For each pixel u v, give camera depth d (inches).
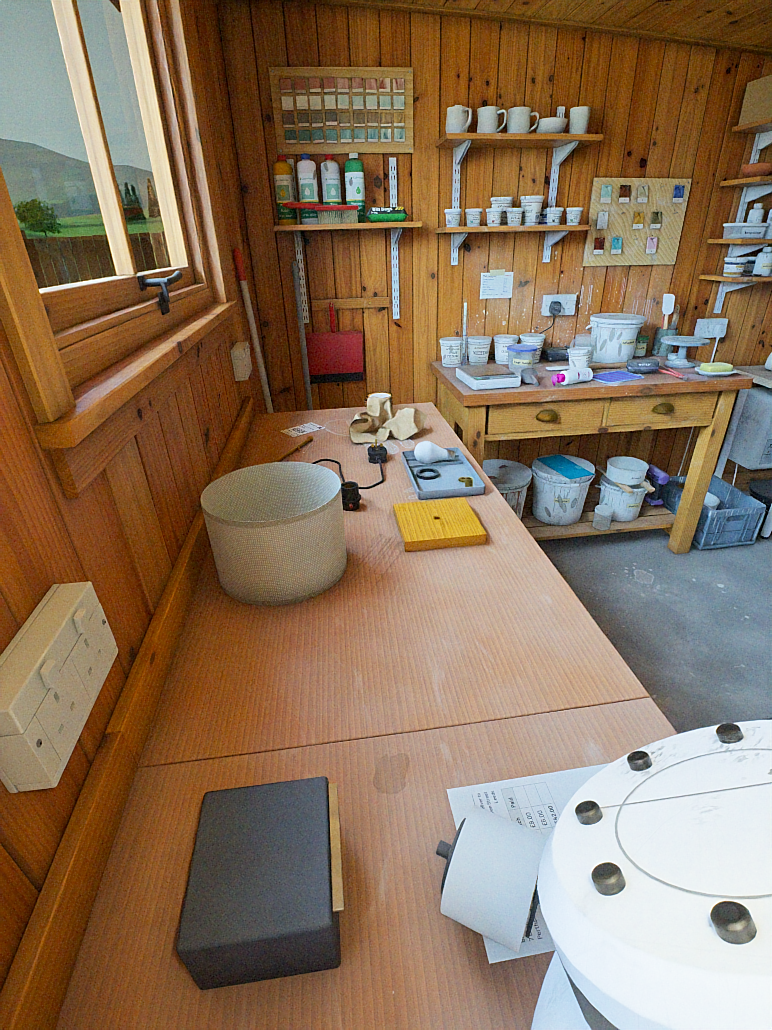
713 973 2.41
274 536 28.39
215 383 46.96
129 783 20.27
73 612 16.23
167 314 36.27
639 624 77.80
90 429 18.88
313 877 14.69
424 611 29.86
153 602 26.75
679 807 3.73
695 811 3.62
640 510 99.39
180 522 32.67
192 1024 13.90
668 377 78.69
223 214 58.64
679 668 69.60
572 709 23.35
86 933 15.89
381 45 69.80
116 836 18.67
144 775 20.90
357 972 14.94
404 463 48.47
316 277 83.34
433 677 25.33
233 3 65.41
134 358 27.19
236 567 29.77
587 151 79.74
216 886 14.52
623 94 76.54
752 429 101.96
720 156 82.60
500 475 90.88
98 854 17.28
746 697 64.75
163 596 27.89
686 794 3.84
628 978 2.67
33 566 16.48
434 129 75.60
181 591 29.39
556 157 78.72
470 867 14.70
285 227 72.53
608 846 3.62
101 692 20.21
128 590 23.77
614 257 87.81
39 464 17.36
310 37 68.30
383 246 82.50
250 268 79.26
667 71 75.76
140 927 16.05
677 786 3.99
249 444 55.59
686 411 80.20
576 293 90.42
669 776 4.16
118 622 22.40
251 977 14.49
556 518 94.42
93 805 17.37
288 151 74.03
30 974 13.10
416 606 30.28
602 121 78.08
